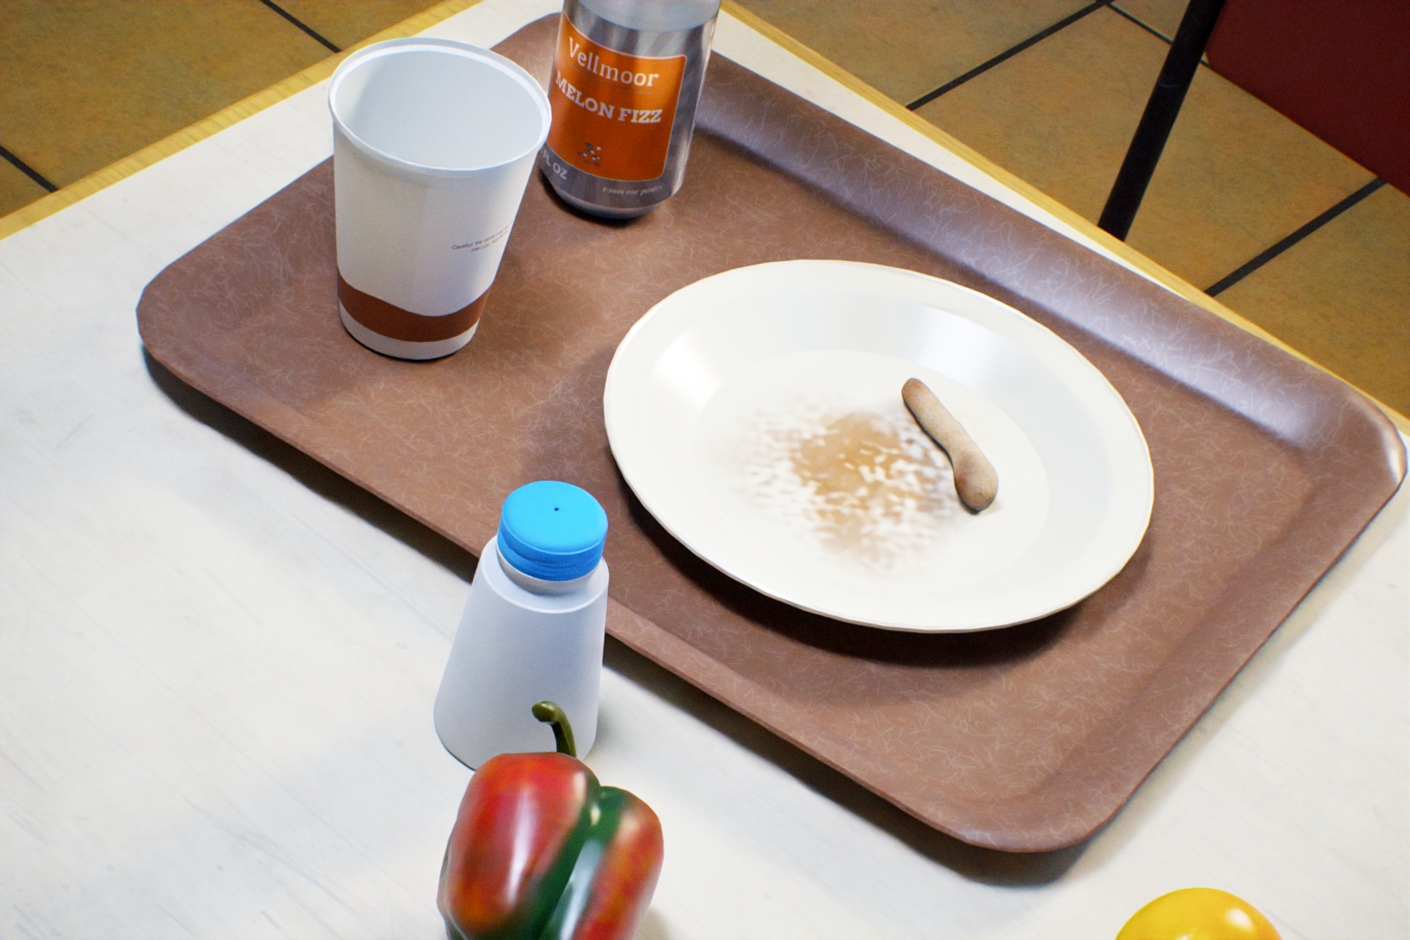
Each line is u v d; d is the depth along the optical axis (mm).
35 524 1409
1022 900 1347
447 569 1429
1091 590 1445
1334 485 1542
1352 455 1552
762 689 1376
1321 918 1366
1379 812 1414
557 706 1277
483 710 1333
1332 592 1507
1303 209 3037
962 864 1356
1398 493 1564
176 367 1458
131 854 1292
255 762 1335
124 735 1334
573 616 1306
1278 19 2026
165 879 1286
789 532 1468
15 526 1407
